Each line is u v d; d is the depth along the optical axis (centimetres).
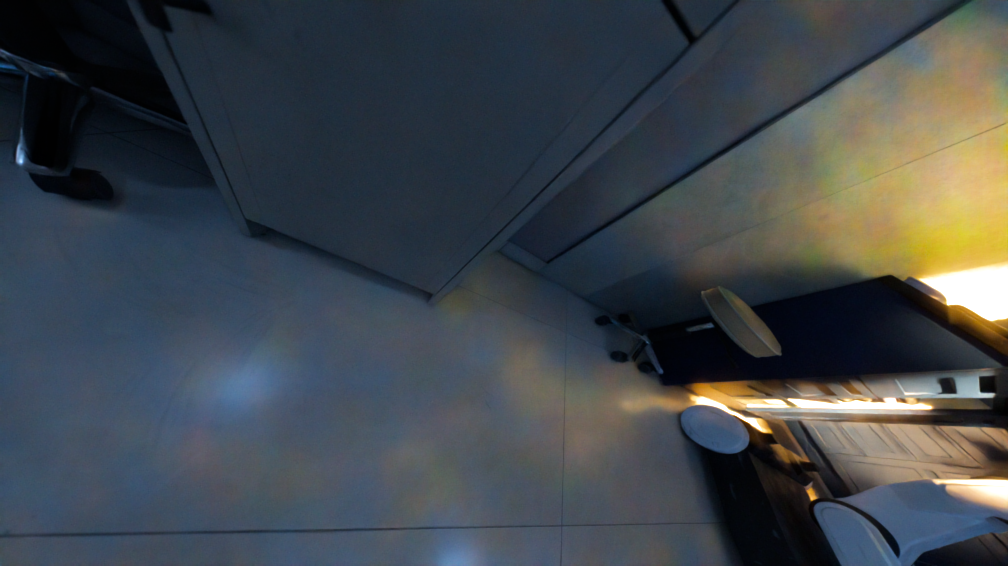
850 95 40.1
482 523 39.2
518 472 47.2
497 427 50.0
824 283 77.6
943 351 56.5
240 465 28.9
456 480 40.6
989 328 55.1
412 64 18.5
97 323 28.9
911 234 59.2
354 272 51.5
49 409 24.2
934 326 59.6
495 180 25.9
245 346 35.1
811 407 103.1
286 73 20.2
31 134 28.7
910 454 134.7
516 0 15.0
